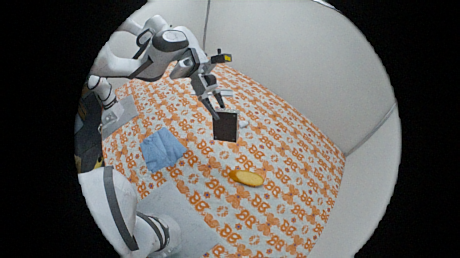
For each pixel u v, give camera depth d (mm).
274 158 627
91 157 979
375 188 266
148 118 624
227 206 459
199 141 605
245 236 396
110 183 93
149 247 147
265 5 524
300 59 673
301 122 843
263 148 650
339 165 685
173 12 613
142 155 496
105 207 75
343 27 304
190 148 575
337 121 706
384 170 256
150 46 191
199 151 575
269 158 622
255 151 631
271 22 613
